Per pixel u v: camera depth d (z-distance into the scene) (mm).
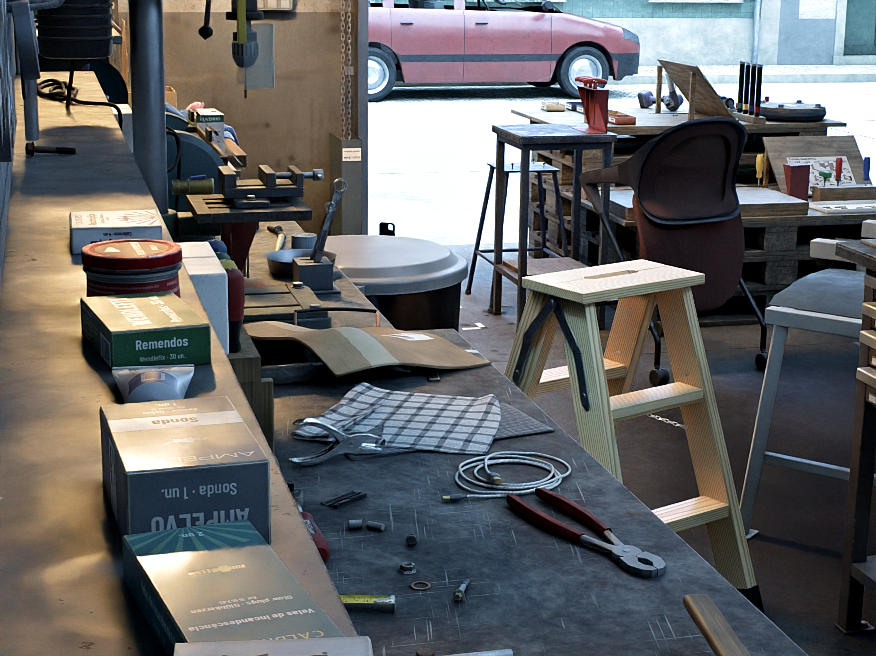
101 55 2608
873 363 3344
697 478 3662
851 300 3969
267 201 2712
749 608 1487
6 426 970
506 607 1483
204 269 1531
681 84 7420
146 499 757
